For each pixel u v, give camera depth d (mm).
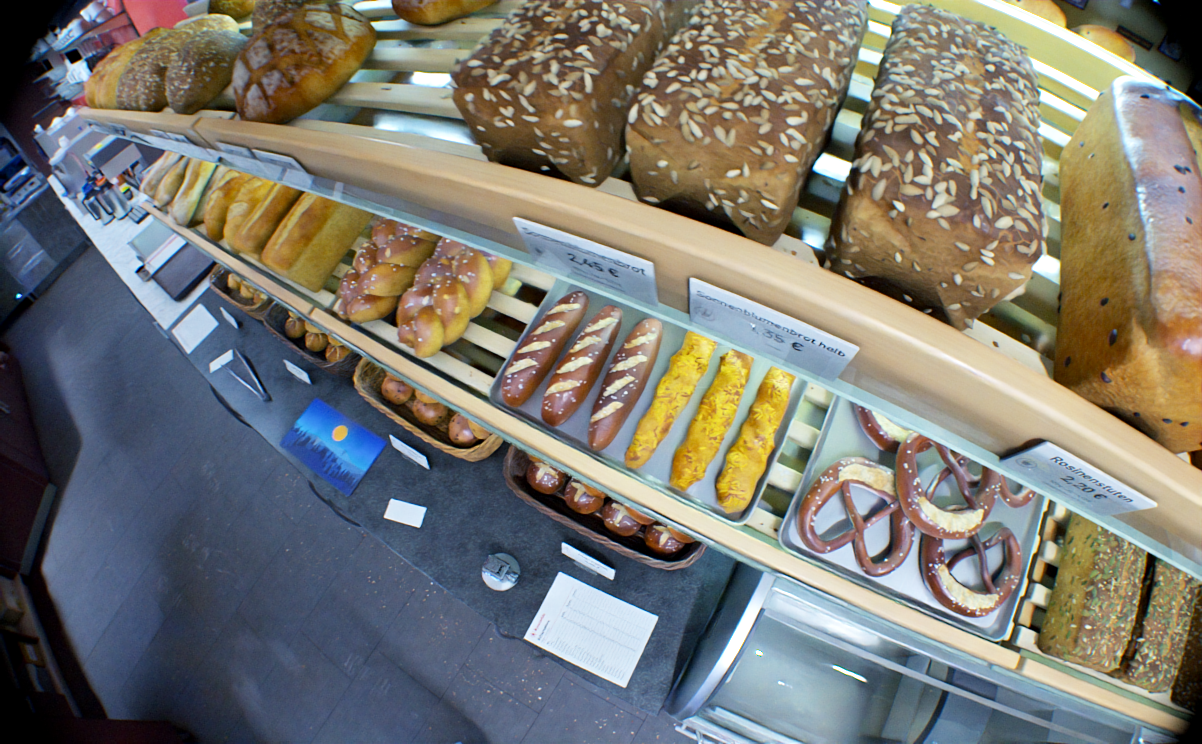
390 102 367
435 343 623
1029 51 303
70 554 1645
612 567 903
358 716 1416
